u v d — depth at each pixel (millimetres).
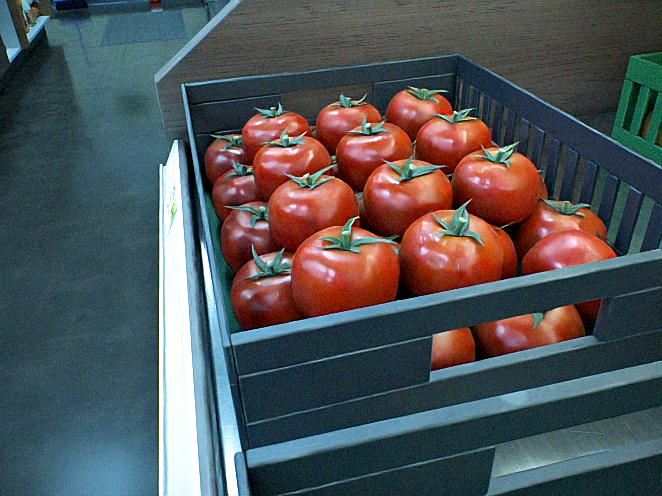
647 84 585
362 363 278
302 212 385
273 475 204
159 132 2569
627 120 633
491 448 226
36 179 2204
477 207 425
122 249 1760
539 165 516
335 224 390
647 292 305
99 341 1410
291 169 446
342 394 285
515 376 313
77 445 1150
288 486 209
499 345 334
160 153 2370
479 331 348
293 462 202
